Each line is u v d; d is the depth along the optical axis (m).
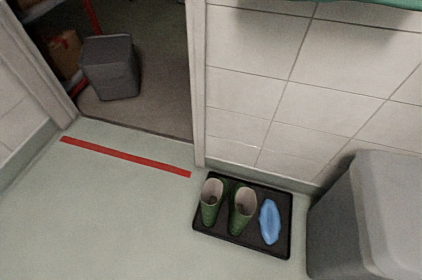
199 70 0.762
